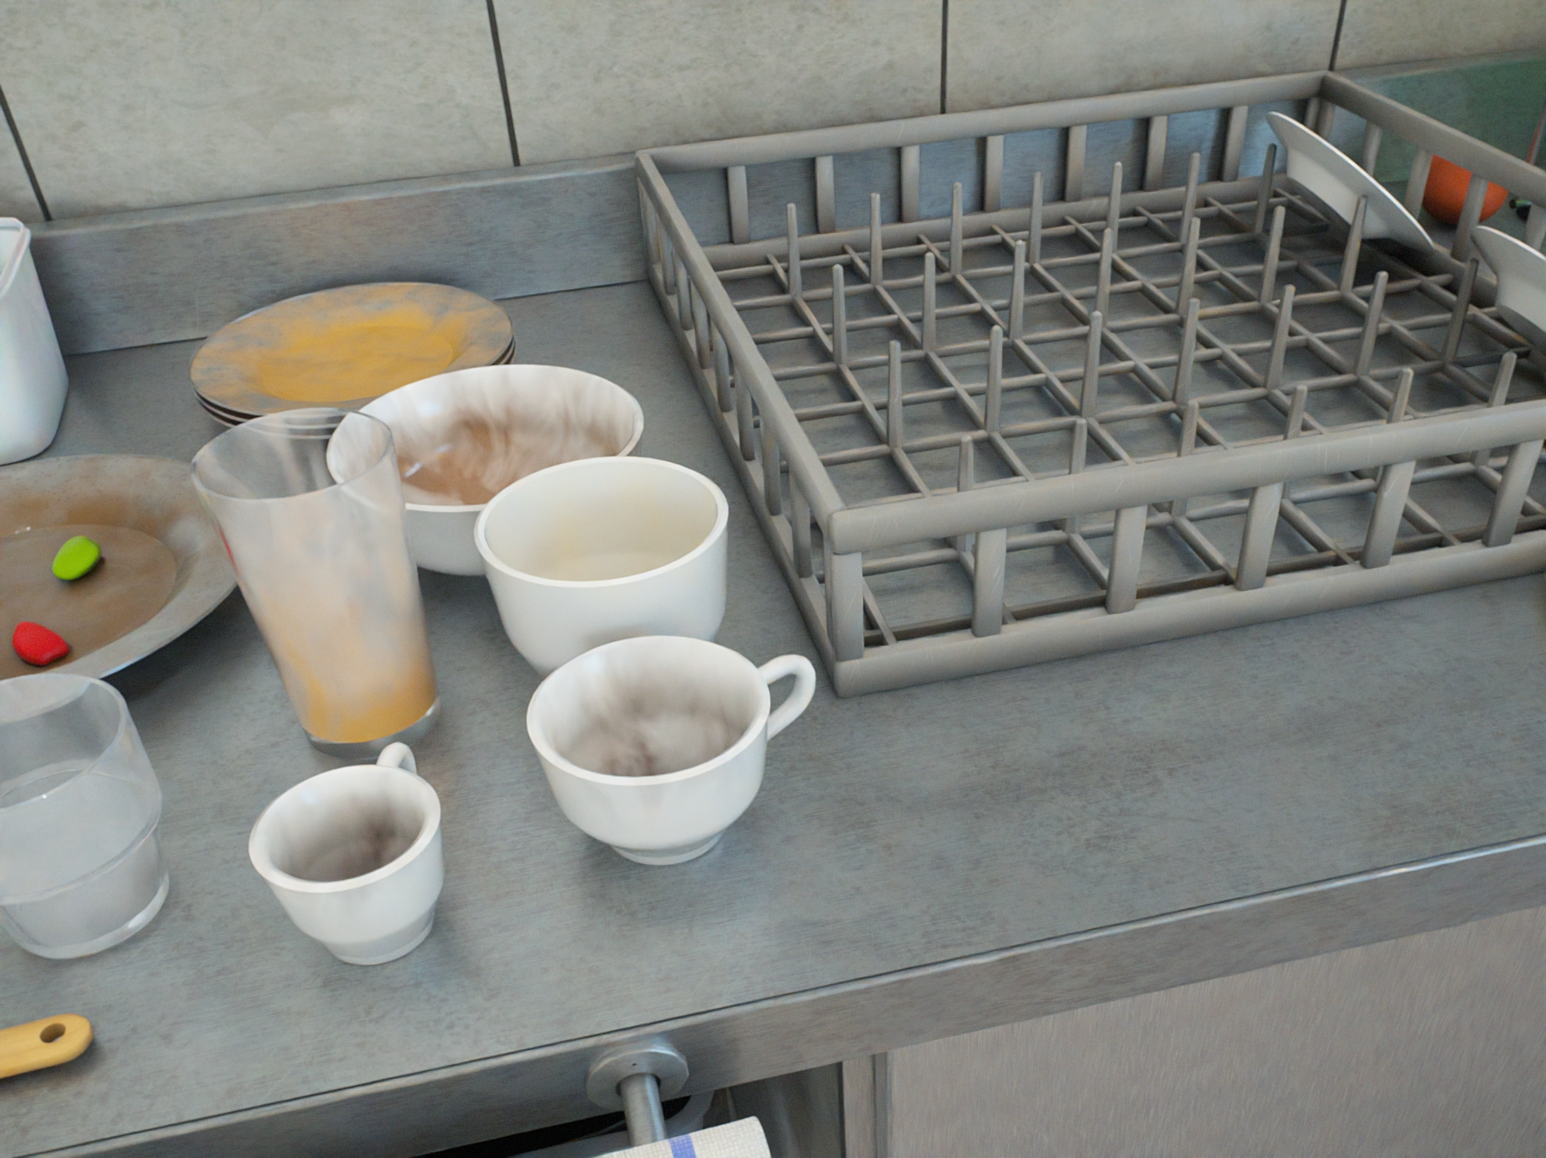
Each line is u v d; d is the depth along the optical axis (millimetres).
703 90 983
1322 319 920
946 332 930
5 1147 462
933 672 630
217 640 686
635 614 573
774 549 716
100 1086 480
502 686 647
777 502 710
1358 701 612
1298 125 897
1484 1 1075
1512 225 1034
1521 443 629
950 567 709
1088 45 1026
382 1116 483
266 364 888
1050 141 1034
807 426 834
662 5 944
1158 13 1024
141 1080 481
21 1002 511
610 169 974
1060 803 569
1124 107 1016
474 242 983
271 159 947
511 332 878
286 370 882
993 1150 601
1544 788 564
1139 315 938
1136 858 543
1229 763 584
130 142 921
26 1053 479
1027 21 1006
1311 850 542
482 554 582
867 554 721
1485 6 1078
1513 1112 690
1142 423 819
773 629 673
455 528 652
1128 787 575
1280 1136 651
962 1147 594
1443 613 660
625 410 729
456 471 769
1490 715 600
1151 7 1020
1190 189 979
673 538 654
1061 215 1056
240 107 923
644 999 499
